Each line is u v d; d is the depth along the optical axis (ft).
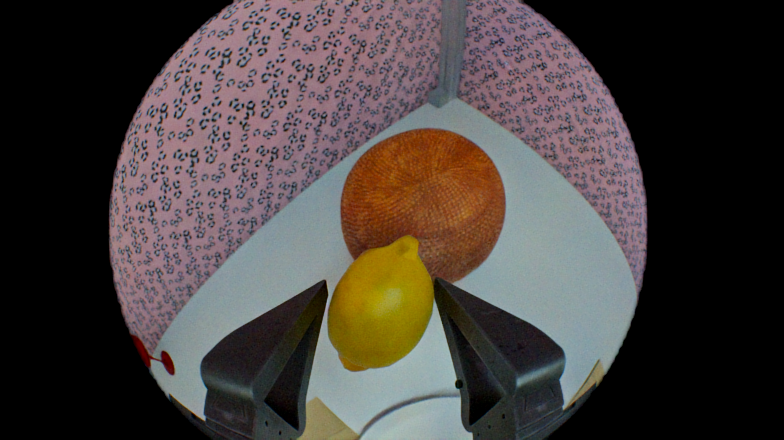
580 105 1.053
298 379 0.281
